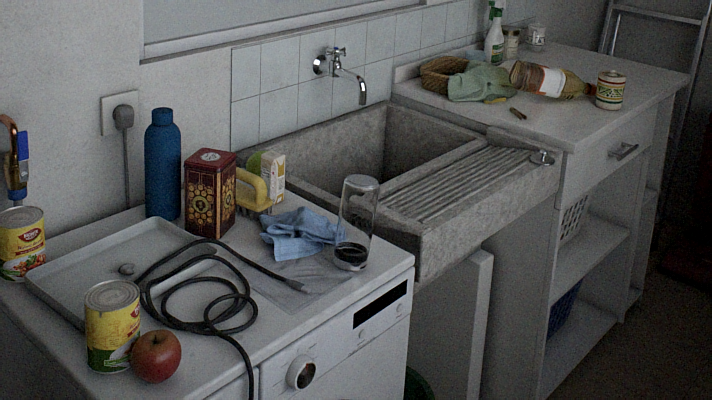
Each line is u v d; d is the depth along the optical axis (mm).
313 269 1297
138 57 1507
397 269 1324
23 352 1132
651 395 2224
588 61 2531
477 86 2097
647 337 2493
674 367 2353
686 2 3131
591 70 2427
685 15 3142
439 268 1449
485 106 2028
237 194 1479
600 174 2031
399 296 1342
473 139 1947
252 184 1445
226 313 1145
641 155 2350
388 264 1327
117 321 1006
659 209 3016
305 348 1160
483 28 2525
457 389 2056
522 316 1988
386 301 1311
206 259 1269
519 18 2707
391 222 1430
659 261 2969
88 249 1293
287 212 1487
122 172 1533
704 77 3125
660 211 3013
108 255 1300
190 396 993
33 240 1212
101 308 1006
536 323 1960
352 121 2033
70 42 1387
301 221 1403
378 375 1350
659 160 2532
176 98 1600
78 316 1102
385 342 1346
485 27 2534
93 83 1441
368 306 1271
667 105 2487
